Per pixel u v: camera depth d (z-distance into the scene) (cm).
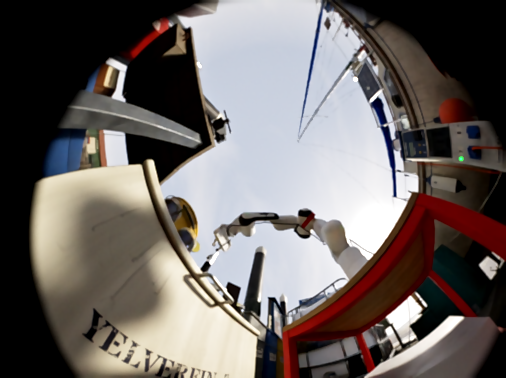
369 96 50.3
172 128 15.4
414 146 32.1
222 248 72.9
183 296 18.3
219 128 35.3
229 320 30.4
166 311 12.6
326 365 57.8
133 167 8.7
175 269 18.7
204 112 25.6
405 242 9.9
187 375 7.7
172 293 15.8
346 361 48.5
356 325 28.5
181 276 19.8
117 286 5.4
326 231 47.2
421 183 59.0
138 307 7.6
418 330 32.0
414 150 34.2
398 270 15.6
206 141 32.9
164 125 12.3
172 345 9.7
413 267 16.1
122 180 7.0
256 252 407.9
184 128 20.2
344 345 62.6
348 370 40.4
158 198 15.6
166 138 16.8
